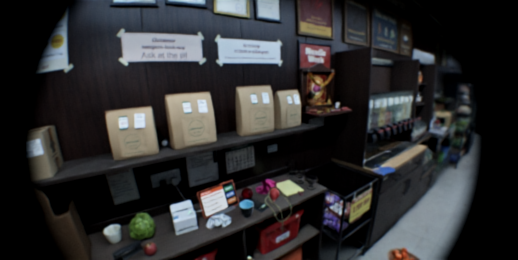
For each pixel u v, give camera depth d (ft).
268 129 4.258
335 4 5.580
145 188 3.832
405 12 7.964
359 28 6.324
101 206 3.442
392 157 6.409
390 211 6.353
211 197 3.994
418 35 9.278
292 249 4.725
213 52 4.024
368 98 5.325
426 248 5.818
